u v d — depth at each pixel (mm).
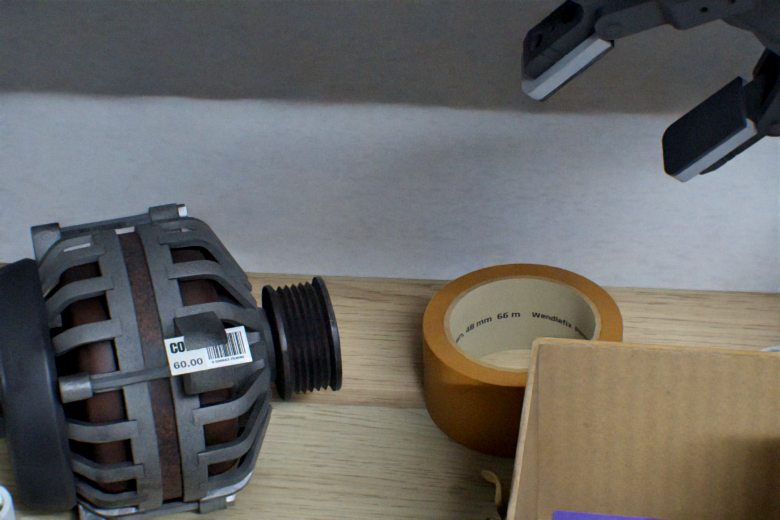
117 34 1180
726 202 1201
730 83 760
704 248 1221
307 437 1144
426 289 1243
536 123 1184
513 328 1188
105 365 1023
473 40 1158
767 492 974
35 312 1026
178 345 980
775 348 1118
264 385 1057
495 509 1095
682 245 1221
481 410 1112
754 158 1183
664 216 1211
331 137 1204
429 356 1128
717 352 935
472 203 1219
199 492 1060
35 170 1238
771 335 1200
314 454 1133
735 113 751
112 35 1181
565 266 1238
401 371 1185
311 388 1090
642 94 1167
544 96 734
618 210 1212
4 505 976
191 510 1102
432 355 1123
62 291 1028
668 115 1172
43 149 1229
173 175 1230
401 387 1174
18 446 1024
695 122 767
